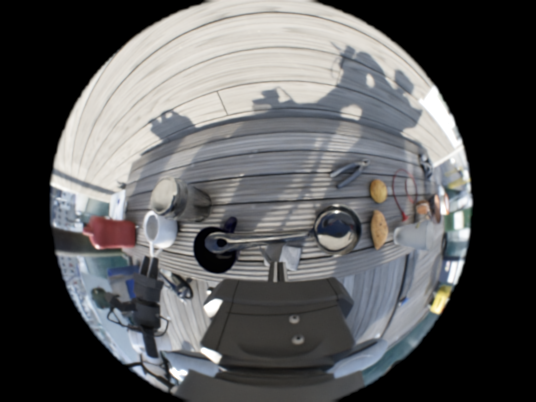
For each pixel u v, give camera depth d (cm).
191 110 34.5
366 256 26.6
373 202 29.0
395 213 26.9
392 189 28.4
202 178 36.9
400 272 80.2
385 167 30.0
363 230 28.2
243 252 31.4
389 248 25.3
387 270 86.6
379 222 24.1
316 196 31.7
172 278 94.8
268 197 33.2
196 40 8.3
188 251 33.2
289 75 23.8
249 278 29.9
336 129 34.8
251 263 30.6
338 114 37.0
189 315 105.0
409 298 60.0
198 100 30.8
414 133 25.3
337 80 21.9
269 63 19.9
